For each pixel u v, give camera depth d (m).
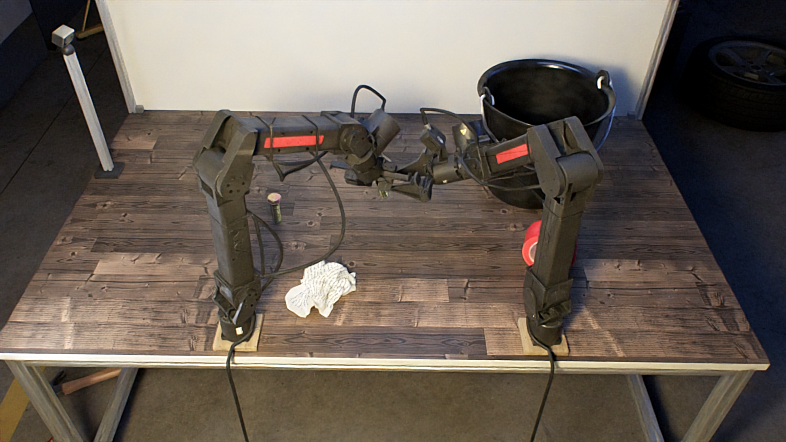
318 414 1.940
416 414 1.943
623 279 1.375
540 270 1.137
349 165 1.204
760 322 2.225
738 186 2.799
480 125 1.293
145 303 1.312
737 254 2.479
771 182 2.823
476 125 1.285
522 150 1.089
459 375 2.050
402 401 1.976
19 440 1.867
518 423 1.923
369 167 1.233
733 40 3.368
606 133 1.467
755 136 3.094
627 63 1.754
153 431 1.893
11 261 2.415
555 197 1.075
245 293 1.156
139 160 1.681
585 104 1.535
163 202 1.553
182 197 1.568
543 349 1.217
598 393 2.004
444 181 1.335
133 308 1.301
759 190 2.779
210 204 1.047
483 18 1.673
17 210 2.635
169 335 1.251
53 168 2.852
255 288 1.172
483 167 1.225
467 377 2.044
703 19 4.095
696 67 3.192
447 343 1.242
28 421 1.914
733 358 1.222
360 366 1.250
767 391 2.015
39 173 2.823
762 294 2.324
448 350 1.230
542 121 1.632
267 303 1.315
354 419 1.928
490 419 1.933
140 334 1.252
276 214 1.481
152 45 1.733
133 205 1.544
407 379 2.037
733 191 2.772
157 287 1.345
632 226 1.503
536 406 1.968
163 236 1.463
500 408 1.961
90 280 1.358
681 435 1.898
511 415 1.943
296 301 1.317
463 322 1.282
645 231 1.490
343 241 1.456
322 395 1.990
